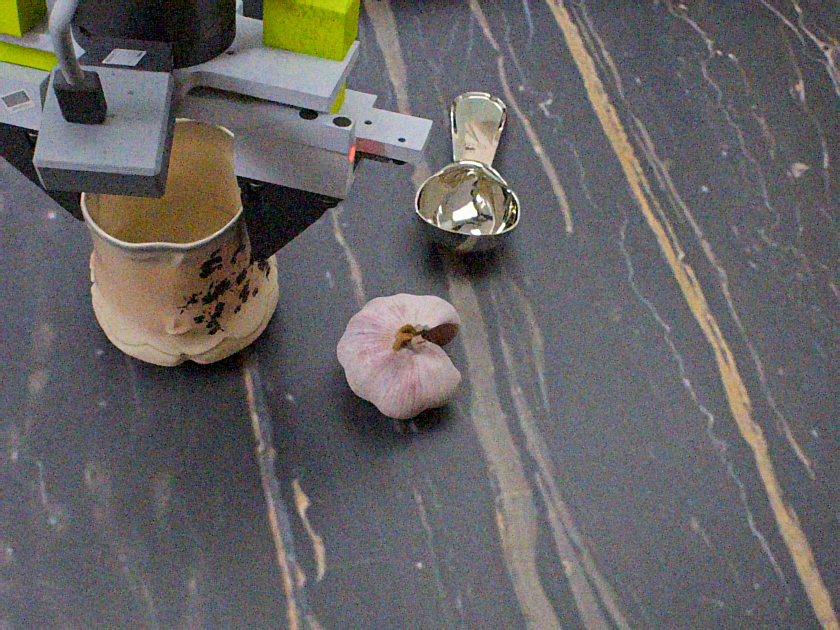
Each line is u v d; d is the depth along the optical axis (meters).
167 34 0.391
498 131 0.608
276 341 0.546
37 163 0.337
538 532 0.508
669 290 0.576
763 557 0.509
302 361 0.542
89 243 0.566
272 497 0.507
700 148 0.622
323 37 0.412
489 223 0.584
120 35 0.390
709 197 0.606
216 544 0.495
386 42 0.645
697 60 0.654
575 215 0.594
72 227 0.570
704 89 0.644
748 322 0.569
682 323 0.566
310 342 0.547
